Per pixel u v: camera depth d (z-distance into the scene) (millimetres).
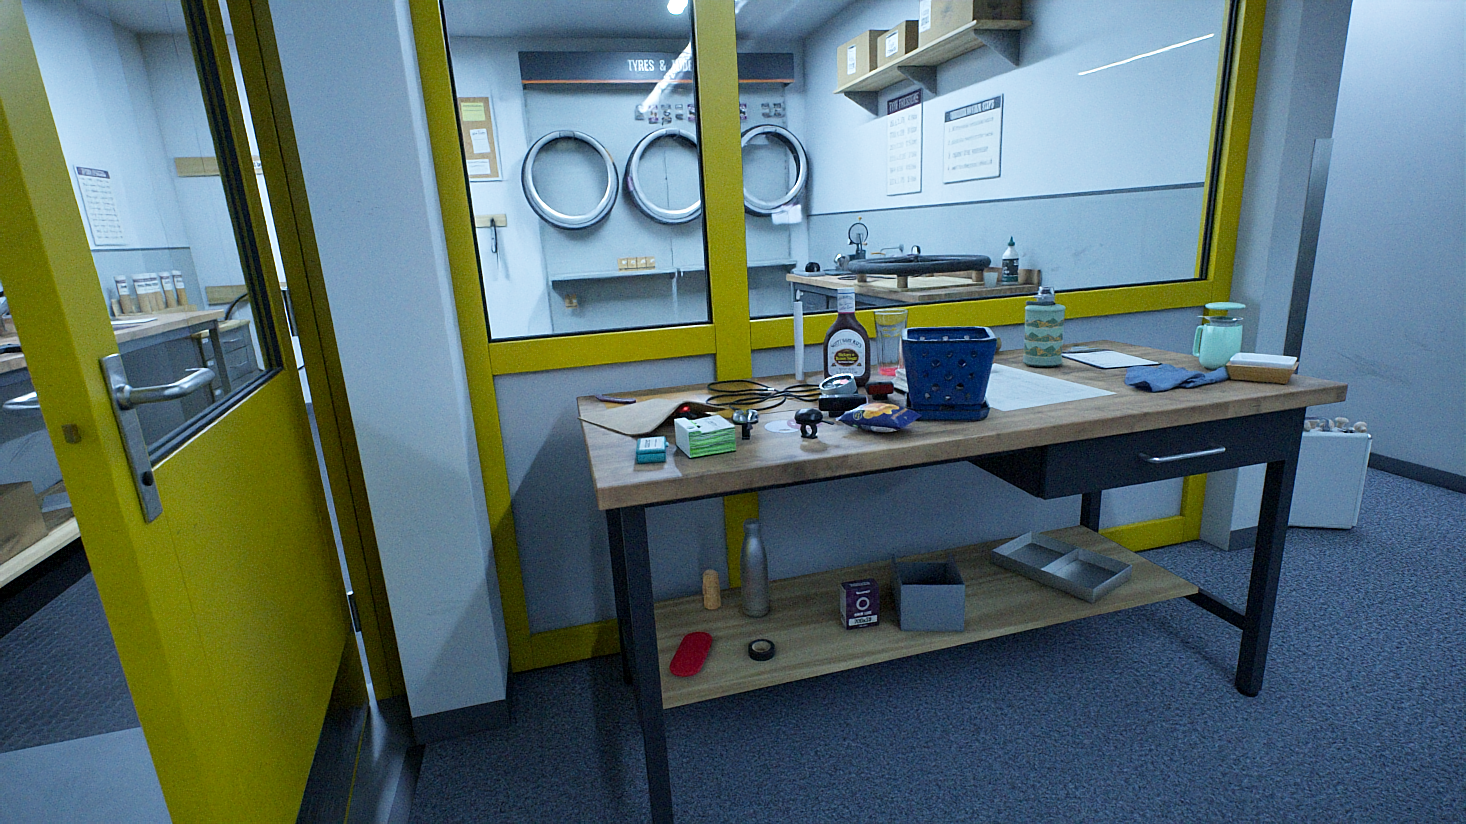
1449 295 2832
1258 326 2285
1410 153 2903
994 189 3515
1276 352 2329
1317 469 2556
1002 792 1510
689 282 5879
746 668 1619
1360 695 1743
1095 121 2839
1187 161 2462
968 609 1811
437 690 1727
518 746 1725
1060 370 1792
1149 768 1553
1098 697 1786
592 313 5700
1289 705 1722
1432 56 2796
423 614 1673
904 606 1713
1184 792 1485
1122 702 1763
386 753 1726
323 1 1345
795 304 1788
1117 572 1943
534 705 1873
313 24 1349
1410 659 1866
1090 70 2834
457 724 1760
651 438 1310
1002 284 3332
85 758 1765
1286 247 2236
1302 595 2192
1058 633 2064
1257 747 1596
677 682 1583
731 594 1948
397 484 1588
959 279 3589
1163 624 2080
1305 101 2124
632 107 5415
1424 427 2967
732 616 1838
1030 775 1551
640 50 5367
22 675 2137
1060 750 1618
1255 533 2500
